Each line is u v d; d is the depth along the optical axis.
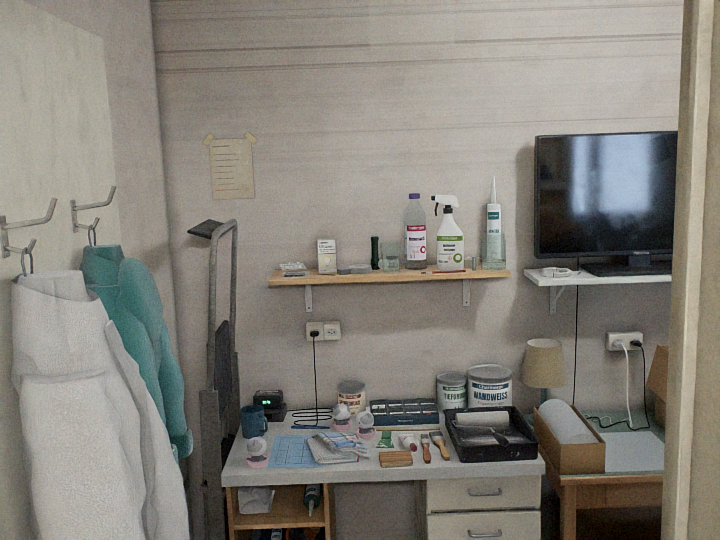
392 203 2.557
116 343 0.967
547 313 2.634
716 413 0.596
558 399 2.466
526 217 2.571
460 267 2.449
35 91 1.059
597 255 2.473
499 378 2.486
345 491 2.748
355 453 2.222
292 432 2.457
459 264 2.446
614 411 2.672
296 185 2.542
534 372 2.501
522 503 2.224
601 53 2.475
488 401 2.501
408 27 2.453
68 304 0.918
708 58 0.582
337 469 2.167
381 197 2.553
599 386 2.685
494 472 2.162
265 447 2.203
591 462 2.179
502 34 2.460
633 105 2.507
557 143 2.404
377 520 2.770
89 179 1.285
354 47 2.462
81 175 1.243
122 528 0.876
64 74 1.182
